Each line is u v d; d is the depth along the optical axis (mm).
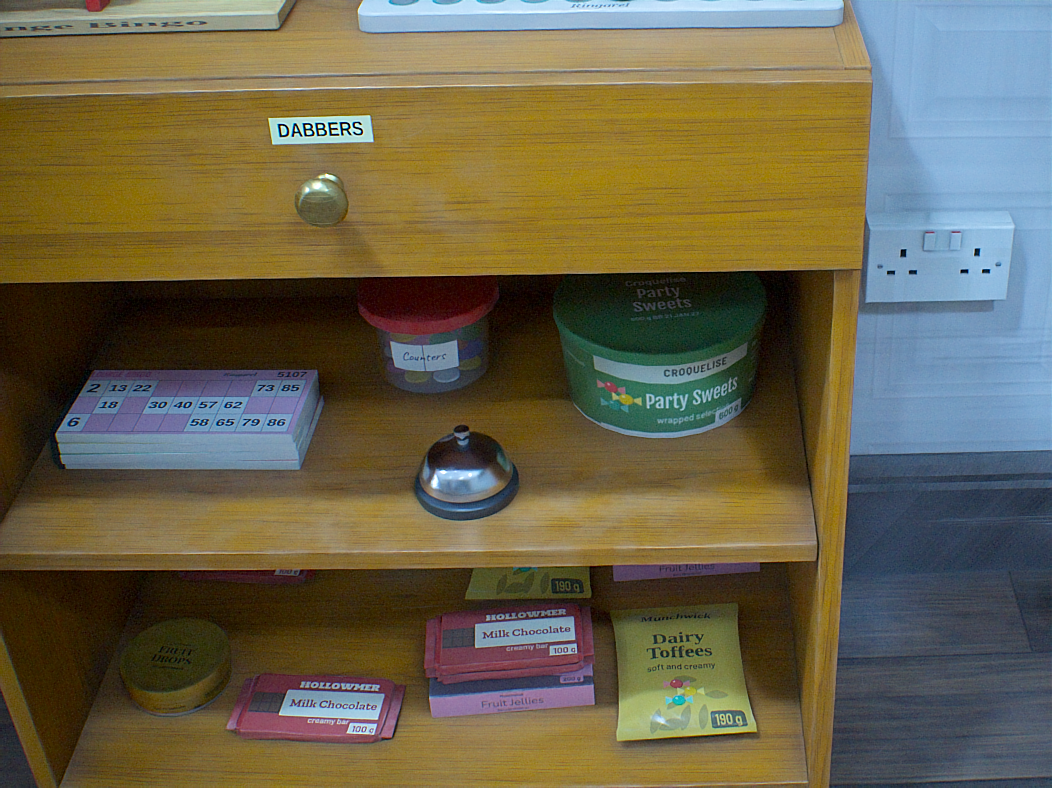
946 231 1479
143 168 936
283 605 1467
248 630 1435
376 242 971
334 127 927
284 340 1407
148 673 1336
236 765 1286
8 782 1430
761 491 1215
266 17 990
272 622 1446
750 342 1275
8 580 1177
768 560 1165
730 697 1334
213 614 1453
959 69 1427
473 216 964
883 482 1660
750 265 992
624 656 1382
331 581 1500
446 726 1333
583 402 1292
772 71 938
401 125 929
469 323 1299
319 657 1405
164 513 1180
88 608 1345
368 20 986
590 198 962
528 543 1156
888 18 1398
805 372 1258
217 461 1227
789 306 1420
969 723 1524
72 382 1324
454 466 1172
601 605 1475
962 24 1404
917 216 1497
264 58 952
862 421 1636
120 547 1142
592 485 1220
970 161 1478
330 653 1410
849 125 943
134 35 991
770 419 1303
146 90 911
